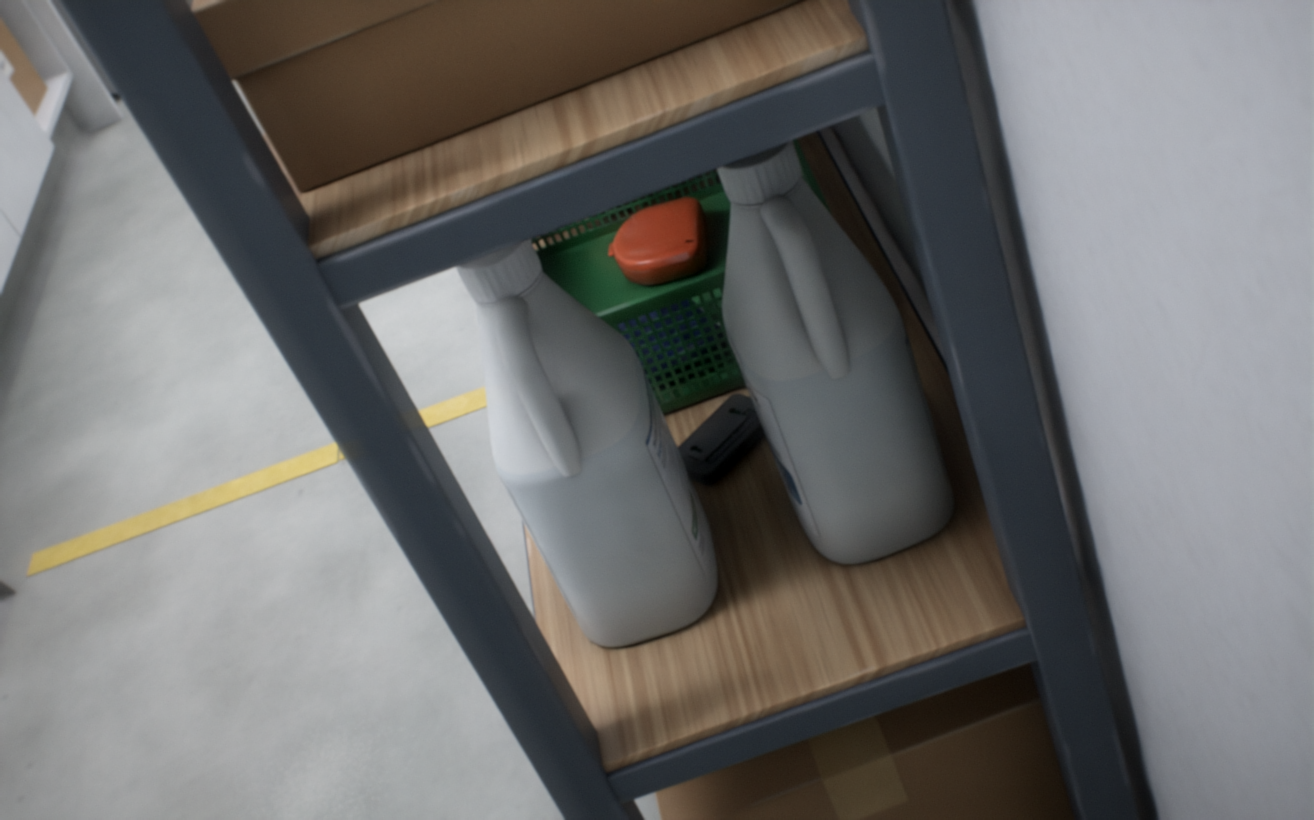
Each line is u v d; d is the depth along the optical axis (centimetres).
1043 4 54.5
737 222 85.2
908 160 68.4
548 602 101.3
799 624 92.6
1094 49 50.4
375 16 66.7
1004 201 74.0
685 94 66.5
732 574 97.7
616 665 94.9
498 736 165.3
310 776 170.1
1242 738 66.7
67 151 331.5
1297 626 52.0
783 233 80.9
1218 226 44.6
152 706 187.9
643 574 91.9
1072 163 58.5
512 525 191.7
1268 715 60.6
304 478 214.5
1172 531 64.8
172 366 251.3
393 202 67.6
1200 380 52.3
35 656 203.3
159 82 61.3
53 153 323.9
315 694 179.9
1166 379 56.5
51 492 233.3
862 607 92.0
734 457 105.4
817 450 88.6
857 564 94.8
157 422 239.1
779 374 85.9
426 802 161.6
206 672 189.4
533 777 159.3
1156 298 53.8
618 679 94.0
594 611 93.6
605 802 90.2
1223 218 44.0
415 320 237.6
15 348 273.2
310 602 193.2
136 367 254.9
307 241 67.3
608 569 91.3
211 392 240.9
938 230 70.8
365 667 180.6
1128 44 46.7
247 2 65.5
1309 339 40.9
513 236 67.8
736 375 111.1
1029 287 75.7
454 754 165.4
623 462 87.0
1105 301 61.3
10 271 284.9
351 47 67.5
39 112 320.9
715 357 113.8
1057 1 52.6
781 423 88.2
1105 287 60.5
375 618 186.7
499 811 157.4
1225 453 52.6
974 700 101.6
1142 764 97.6
